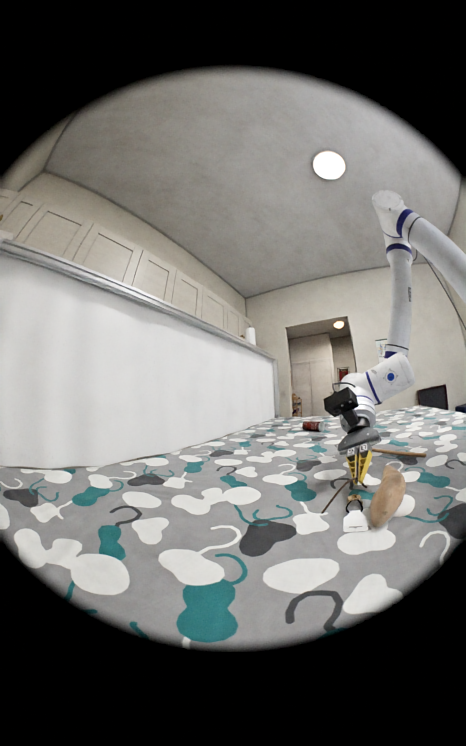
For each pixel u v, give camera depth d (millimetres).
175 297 1299
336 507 202
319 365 5001
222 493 308
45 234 414
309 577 72
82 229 615
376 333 1894
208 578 86
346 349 5193
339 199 1050
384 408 1691
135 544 122
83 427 342
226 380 969
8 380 177
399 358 313
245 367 1160
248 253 2034
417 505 100
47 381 276
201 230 1629
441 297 1237
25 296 218
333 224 1396
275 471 411
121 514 181
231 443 726
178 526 186
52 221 423
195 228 1591
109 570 56
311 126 365
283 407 2488
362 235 1425
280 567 99
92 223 664
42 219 356
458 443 160
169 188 1039
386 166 433
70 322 349
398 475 165
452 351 1117
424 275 1412
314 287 2490
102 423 391
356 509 176
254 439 784
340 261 1989
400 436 432
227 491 317
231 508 250
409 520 83
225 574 94
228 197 1215
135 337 540
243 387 1097
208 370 847
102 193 852
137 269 1003
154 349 598
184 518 211
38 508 83
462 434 177
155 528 170
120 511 189
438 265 204
